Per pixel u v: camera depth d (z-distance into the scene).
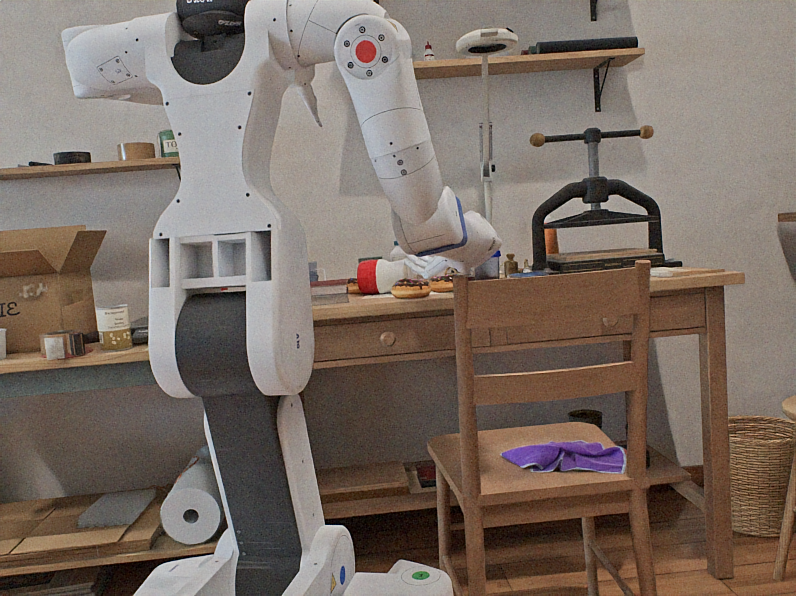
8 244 2.121
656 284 1.730
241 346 0.995
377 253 2.308
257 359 0.992
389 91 1.003
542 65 2.198
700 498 1.915
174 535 1.867
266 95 1.053
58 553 1.845
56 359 1.750
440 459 1.543
